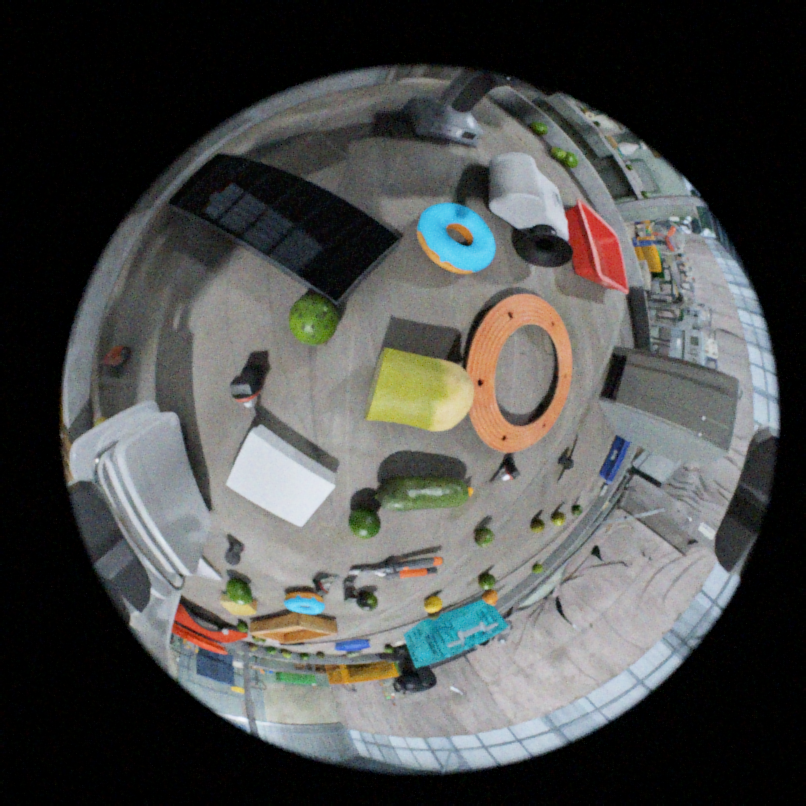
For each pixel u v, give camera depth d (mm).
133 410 61
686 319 825
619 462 664
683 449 225
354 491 246
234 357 144
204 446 152
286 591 271
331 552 270
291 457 181
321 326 140
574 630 1162
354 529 220
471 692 1105
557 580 1889
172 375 111
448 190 146
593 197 185
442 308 207
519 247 190
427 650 454
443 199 151
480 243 161
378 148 90
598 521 1200
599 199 176
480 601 697
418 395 161
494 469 330
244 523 199
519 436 293
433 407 168
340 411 207
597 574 1518
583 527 814
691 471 1006
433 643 453
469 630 526
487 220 178
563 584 1790
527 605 1987
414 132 80
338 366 191
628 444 640
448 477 269
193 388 130
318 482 197
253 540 212
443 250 154
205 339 122
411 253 172
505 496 376
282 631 319
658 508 768
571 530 843
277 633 306
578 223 175
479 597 667
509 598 826
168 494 88
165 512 76
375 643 597
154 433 78
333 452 219
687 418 177
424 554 353
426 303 199
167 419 100
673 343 1040
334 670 709
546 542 682
